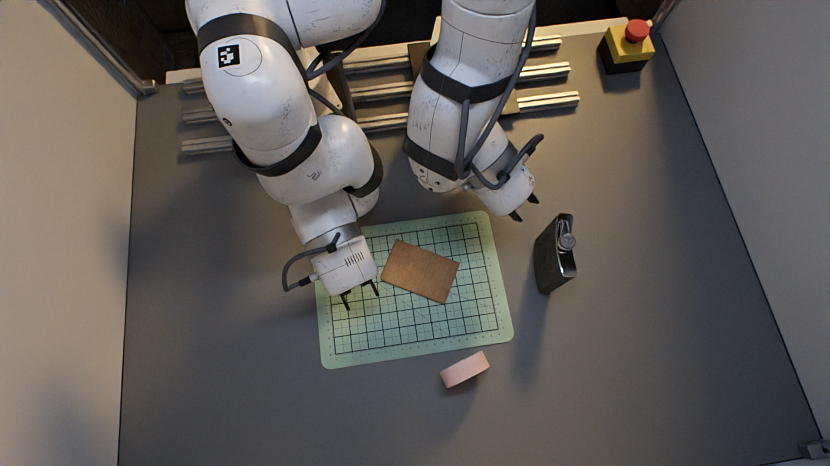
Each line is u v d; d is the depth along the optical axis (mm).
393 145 774
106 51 696
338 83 782
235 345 665
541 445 624
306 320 677
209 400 641
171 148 769
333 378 651
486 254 710
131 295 688
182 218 729
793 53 591
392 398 643
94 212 641
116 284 668
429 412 637
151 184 748
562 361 661
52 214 560
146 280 696
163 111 793
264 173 413
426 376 653
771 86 631
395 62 805
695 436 629
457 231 722
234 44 330
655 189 750
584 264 708
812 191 592
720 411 640
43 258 535
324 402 641
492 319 677
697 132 785
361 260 555
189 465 614
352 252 551
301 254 521
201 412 635
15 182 510
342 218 545
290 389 646
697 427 633
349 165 462
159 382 648
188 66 1687
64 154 596
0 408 452
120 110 743
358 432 628
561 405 641
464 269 702
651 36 852
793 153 612
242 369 654
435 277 693
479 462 617
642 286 697
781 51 608
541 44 819
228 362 657
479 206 738
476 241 716
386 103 800
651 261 710
